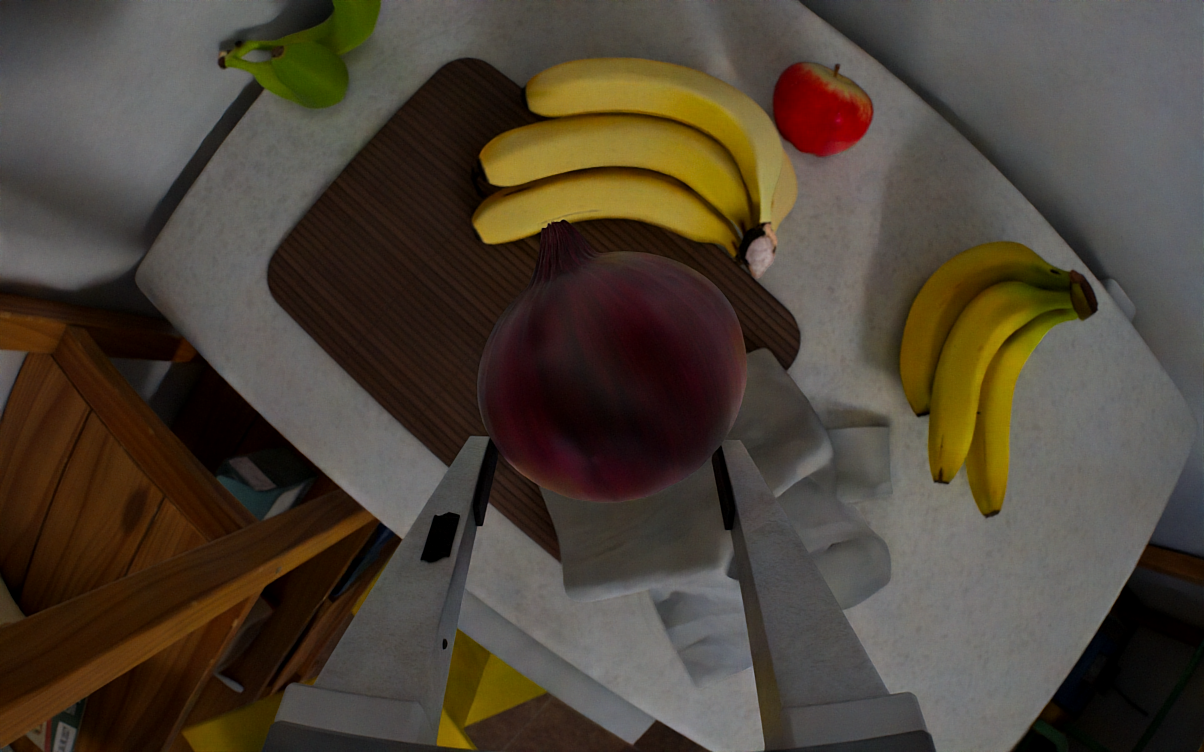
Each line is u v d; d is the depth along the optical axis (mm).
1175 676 1036
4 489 404
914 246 480
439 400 464
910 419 477
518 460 173
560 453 162
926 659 475
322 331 462
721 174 416
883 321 478
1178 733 908
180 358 623
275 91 443
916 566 476
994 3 404
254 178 466
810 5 580
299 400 465
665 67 402
